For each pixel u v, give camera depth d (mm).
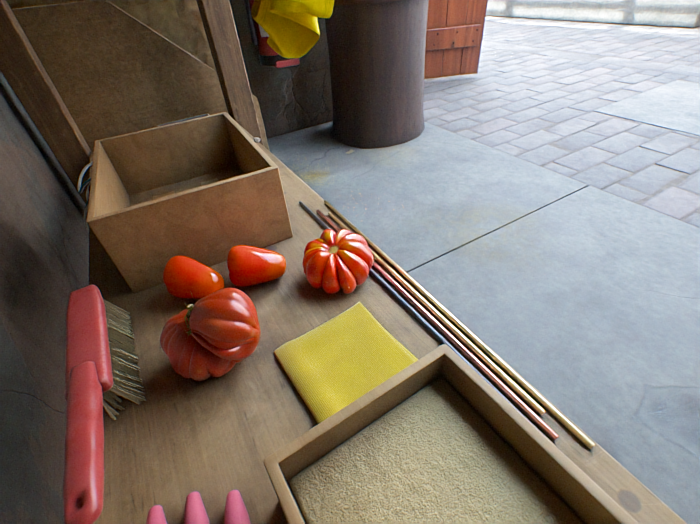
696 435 517
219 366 354
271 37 728
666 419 538
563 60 2261
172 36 1044
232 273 453
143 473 308
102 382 315
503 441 269
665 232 876
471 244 898
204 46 1095
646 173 1104
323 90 1604
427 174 1208
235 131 651
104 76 970
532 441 242
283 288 475
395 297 442
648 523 255
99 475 246
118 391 339
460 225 965
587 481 218
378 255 514
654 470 487
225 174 748
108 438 335
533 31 3134
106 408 337
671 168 1119
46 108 839
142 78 1014
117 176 668
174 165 715
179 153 707
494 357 364
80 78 947
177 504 288
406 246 912
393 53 1225
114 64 967
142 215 439
